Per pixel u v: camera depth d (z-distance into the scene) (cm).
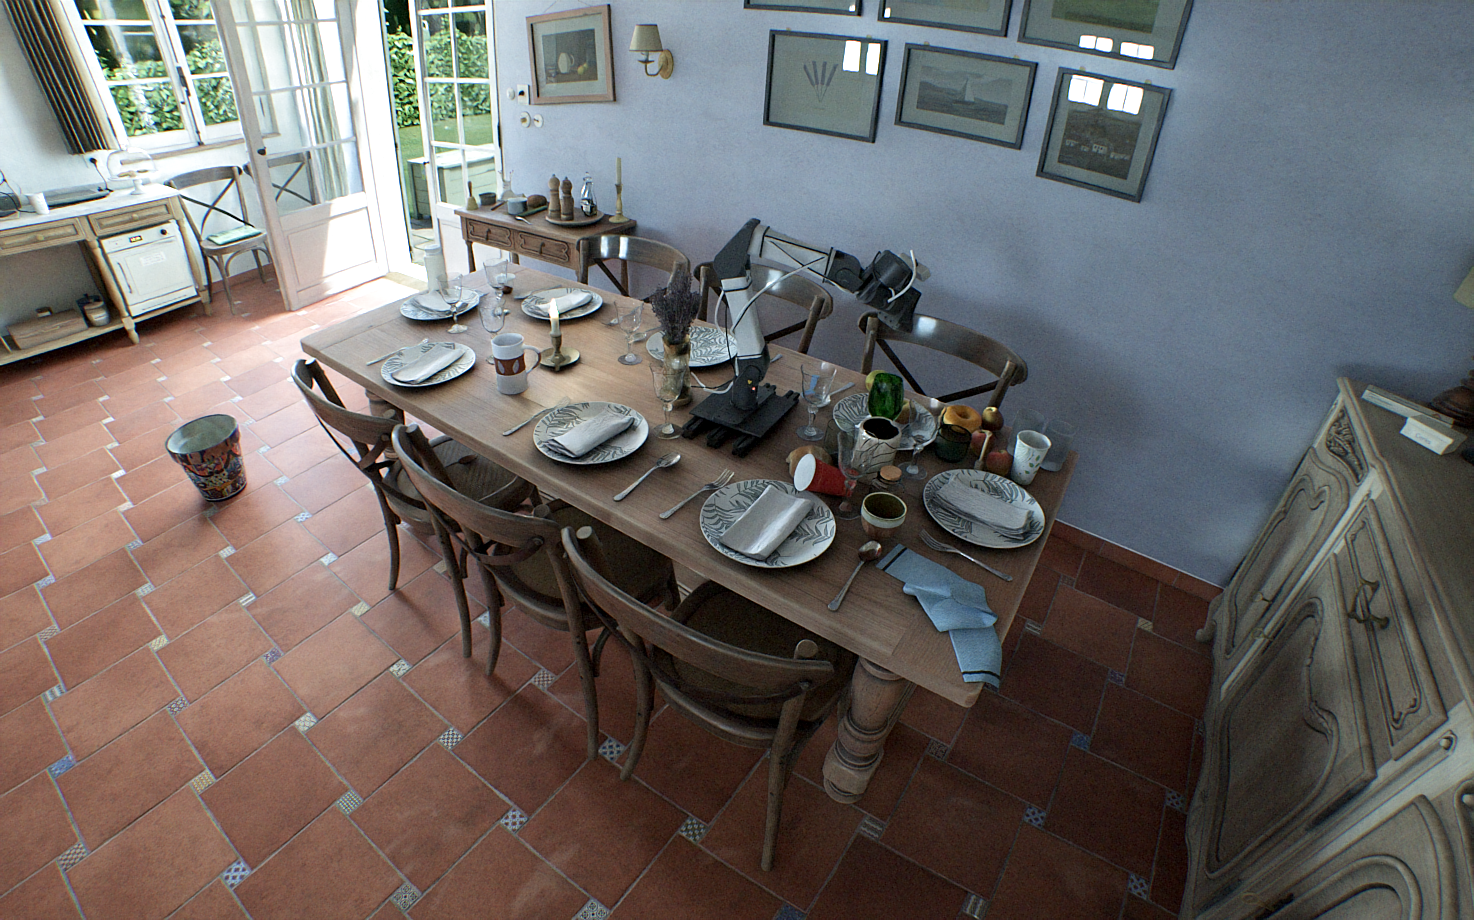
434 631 204.6
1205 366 200.3
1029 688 200.5
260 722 169.6
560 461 151.7
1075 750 182.0
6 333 332.6
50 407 296.0
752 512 137.6
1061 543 258.5
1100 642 216.7
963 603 119.9
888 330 209.0
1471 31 128.4
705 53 245.9
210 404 306.0
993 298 232.4
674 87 260.8
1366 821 84.2
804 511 139.2
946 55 199.8
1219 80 161.2
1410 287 156.5
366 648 196.1
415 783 162.1
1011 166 207.1
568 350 194.8
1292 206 165.1
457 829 153.5
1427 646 87.2
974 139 207.4
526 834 154.8
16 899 124.1
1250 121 161.6
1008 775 175.5
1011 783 173.4
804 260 142.3
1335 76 145.9
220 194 399.0
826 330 277.9
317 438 286.6
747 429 160.2
